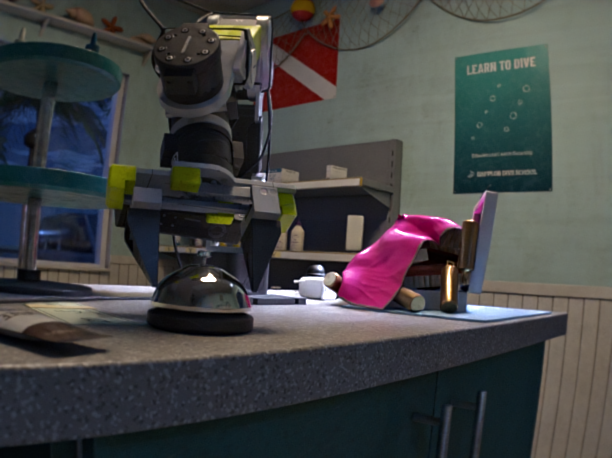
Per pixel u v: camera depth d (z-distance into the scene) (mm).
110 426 256
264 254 448
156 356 287
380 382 437
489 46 2166
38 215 634
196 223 506
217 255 761
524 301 1999
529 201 2017
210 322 387
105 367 255
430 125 2344
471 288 757
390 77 2505
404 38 2465
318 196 2667
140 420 270
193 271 408
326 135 2743
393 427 530
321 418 444
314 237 2671
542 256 1965
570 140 1914
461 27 2261
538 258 1975
